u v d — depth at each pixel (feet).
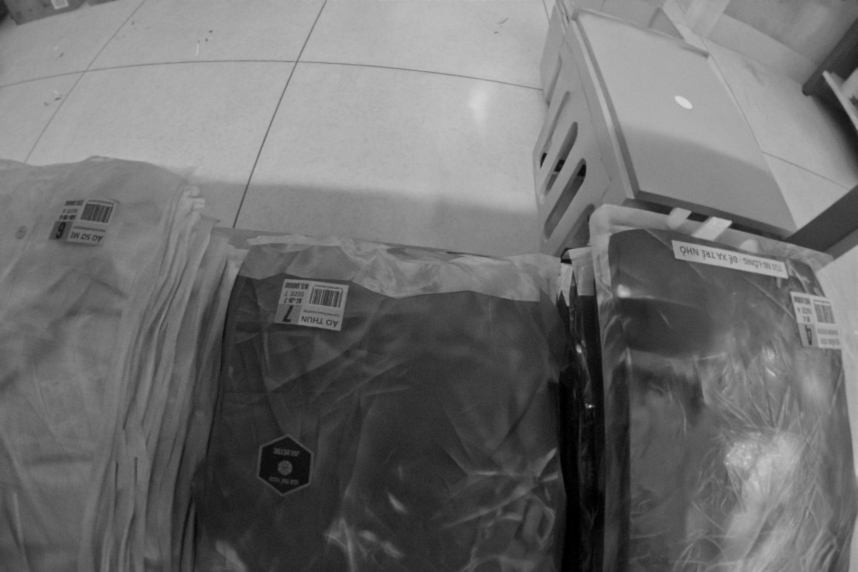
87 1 3.074
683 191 1.260
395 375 0.856
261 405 0.807
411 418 0.823
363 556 0.702
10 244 0.655
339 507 0.736
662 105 1.512
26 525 0.447
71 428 0.547
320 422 0.805
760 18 3.180
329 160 2.318
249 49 2.708
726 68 3.431
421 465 0.784
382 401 0.831
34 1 2.715
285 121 2.420
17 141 2.222
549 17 3.264
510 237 2.219
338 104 2.515
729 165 1.387
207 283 0.995
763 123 3.108
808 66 3.469
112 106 2.397
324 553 0.697
